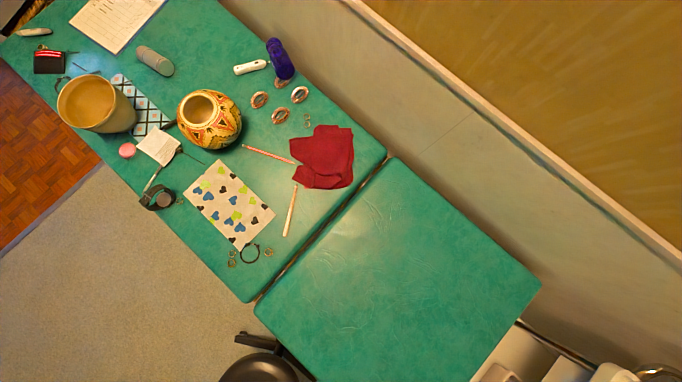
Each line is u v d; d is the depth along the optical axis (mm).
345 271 636
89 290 1318
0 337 1286
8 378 1257
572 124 308
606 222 379
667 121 241
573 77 268
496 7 269
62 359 1269
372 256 641
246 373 782
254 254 644
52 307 1306
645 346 579
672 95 225
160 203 648
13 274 1332
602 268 471
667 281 384
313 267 638
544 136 349
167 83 715
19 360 1269
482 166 491
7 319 1298
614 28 218
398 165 679
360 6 396
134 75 719
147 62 679
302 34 601
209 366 1261
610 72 243
